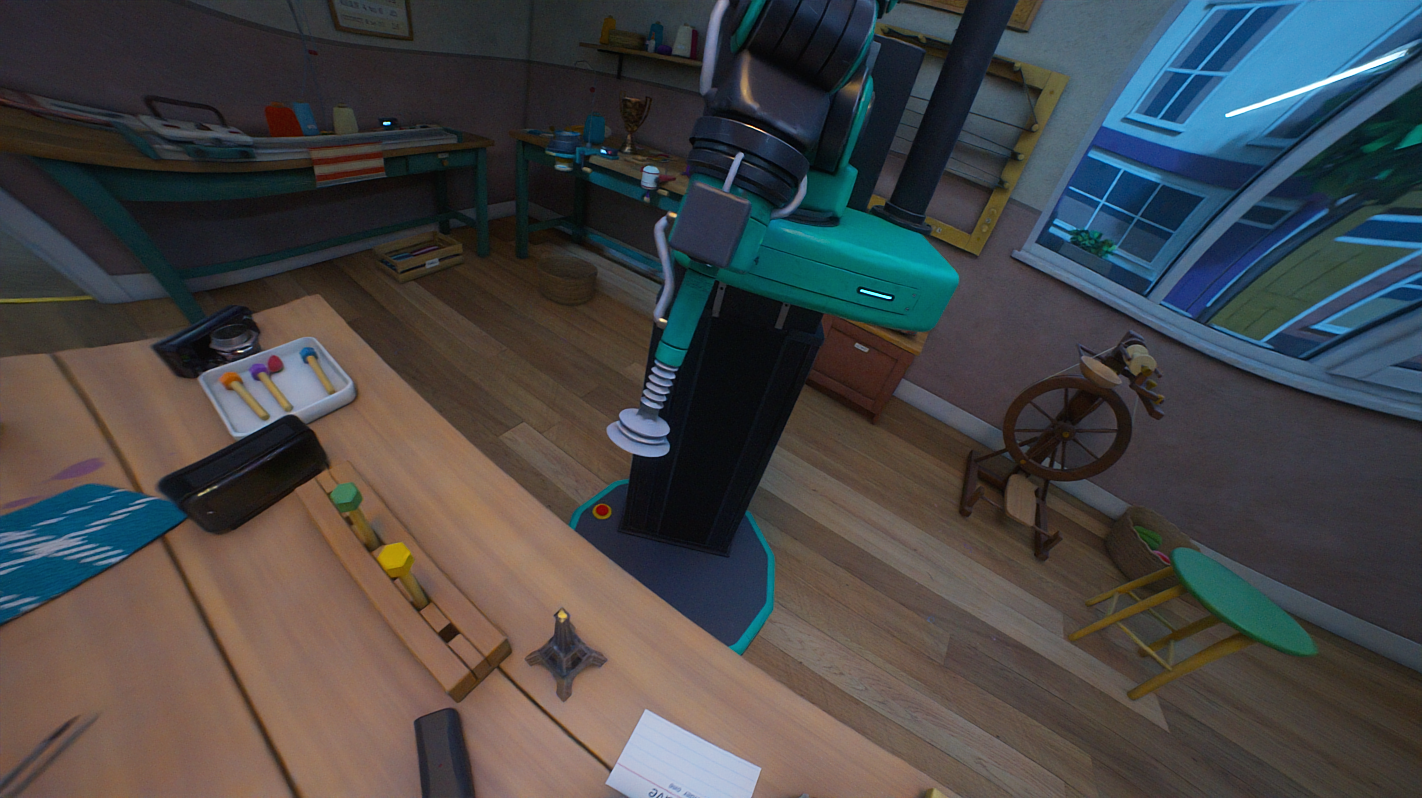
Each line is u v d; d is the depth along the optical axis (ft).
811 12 0.597
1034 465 5.591
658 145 7.934
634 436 0.924
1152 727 3.691
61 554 1.153
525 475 4.702
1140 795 3.217
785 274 1.400
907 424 7.068
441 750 0.971
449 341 6.180
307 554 1.332
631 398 6.092
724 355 2.394
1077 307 5.457
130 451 1.435
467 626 1.200
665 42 6.872
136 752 0.908
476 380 5.677
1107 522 6.181
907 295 1.408
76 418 1.498
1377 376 4.319
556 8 7.575
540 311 7.320
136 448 1.448
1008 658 4.064
